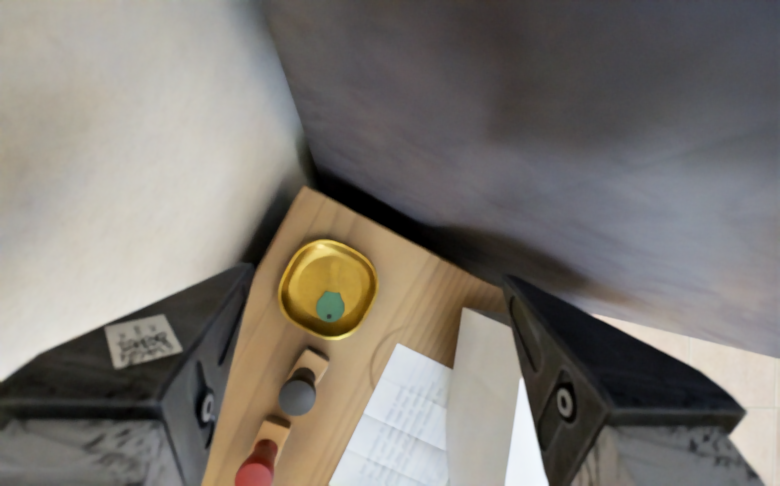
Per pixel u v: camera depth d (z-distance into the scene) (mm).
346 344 347
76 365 72
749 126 76
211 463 332
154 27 120
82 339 80
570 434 85
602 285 253
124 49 114
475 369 304
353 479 343
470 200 217
